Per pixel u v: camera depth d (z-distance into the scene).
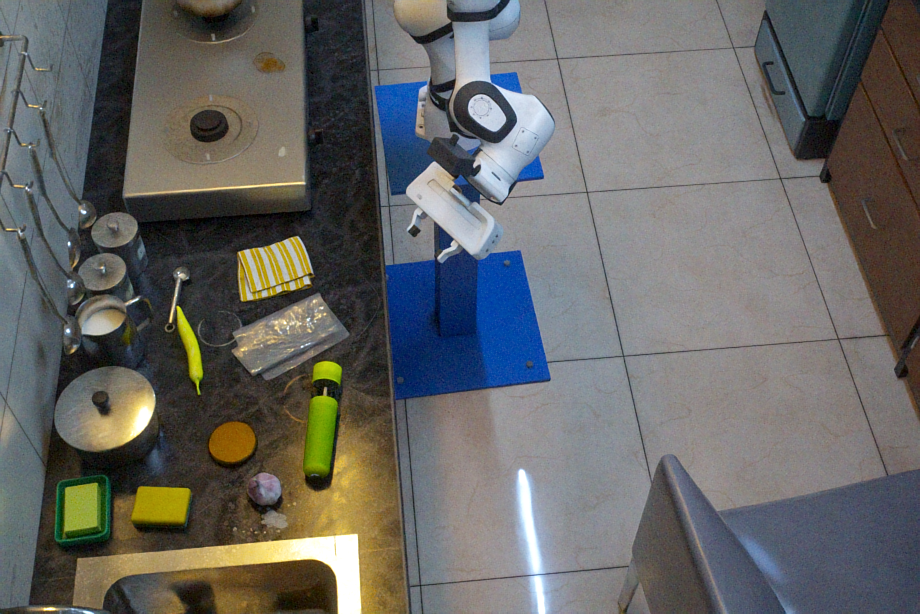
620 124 3.629
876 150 3.058
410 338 3.114
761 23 3.746
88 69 2.440
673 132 3.609
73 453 1.960
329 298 2.162
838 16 3.111
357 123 2.440
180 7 2.420
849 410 3.003
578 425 2.970
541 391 3.031
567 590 2.701
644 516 2.275
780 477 2.884
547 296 3.219
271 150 2.253
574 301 3.209
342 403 2.024
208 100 2.333
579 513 2.820
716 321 3.172
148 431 1.927
